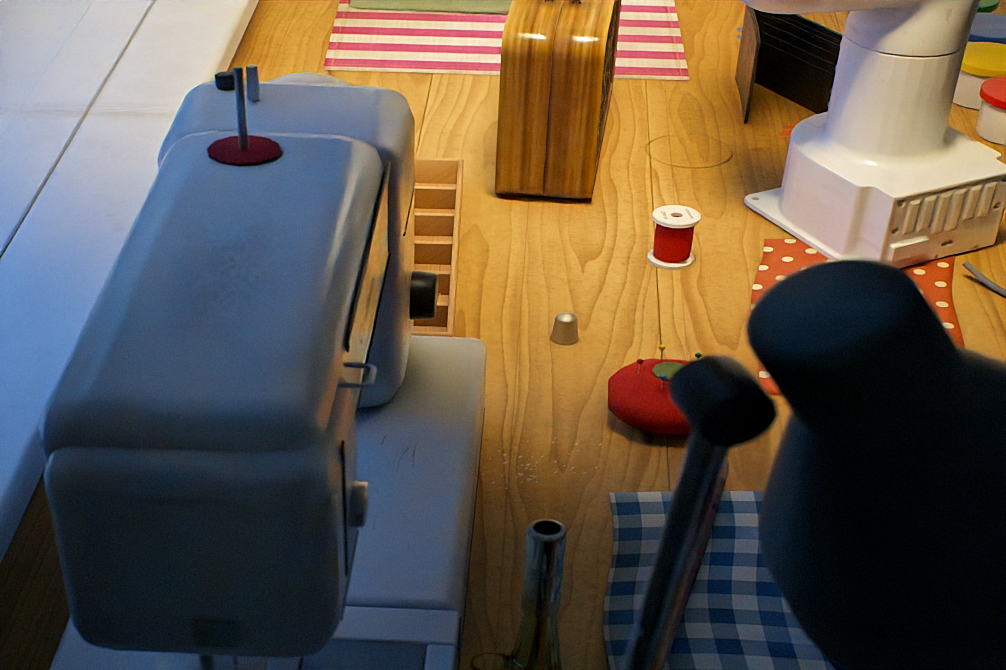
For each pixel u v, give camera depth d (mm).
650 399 1031
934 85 1181
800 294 459
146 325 659
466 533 865
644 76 1506
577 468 1019
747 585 932
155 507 612
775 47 1466
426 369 982
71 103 1202
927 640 490
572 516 980
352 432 672
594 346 1135
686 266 1226
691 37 1593
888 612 492
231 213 737
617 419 1064
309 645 664
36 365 920
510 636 893
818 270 464
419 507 874
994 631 483
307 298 683
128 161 1128
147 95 1217
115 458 611
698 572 940
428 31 1577
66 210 1069
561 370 1109
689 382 463
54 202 1077
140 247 714
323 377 647
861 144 1217
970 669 496
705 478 479
